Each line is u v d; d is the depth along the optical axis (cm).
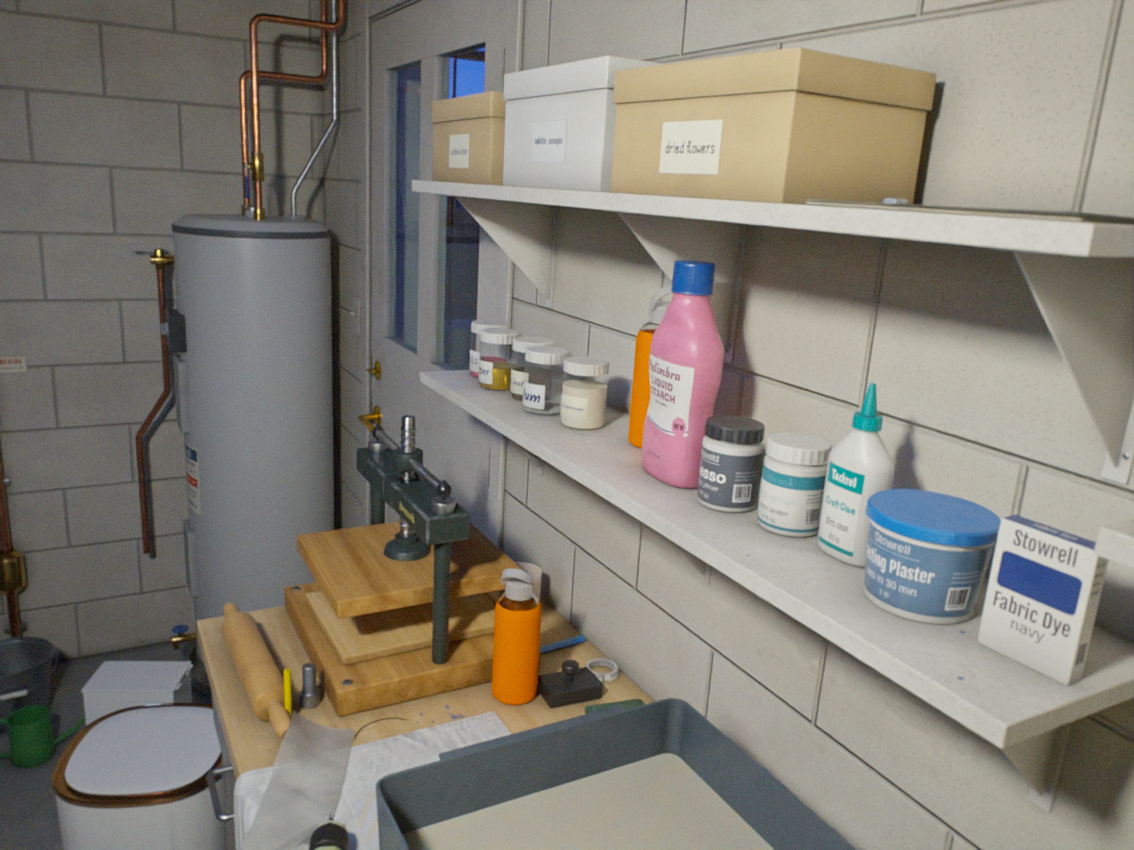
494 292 183.4
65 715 269.0
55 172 261.6
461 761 97.5
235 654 139.4
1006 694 65.1
